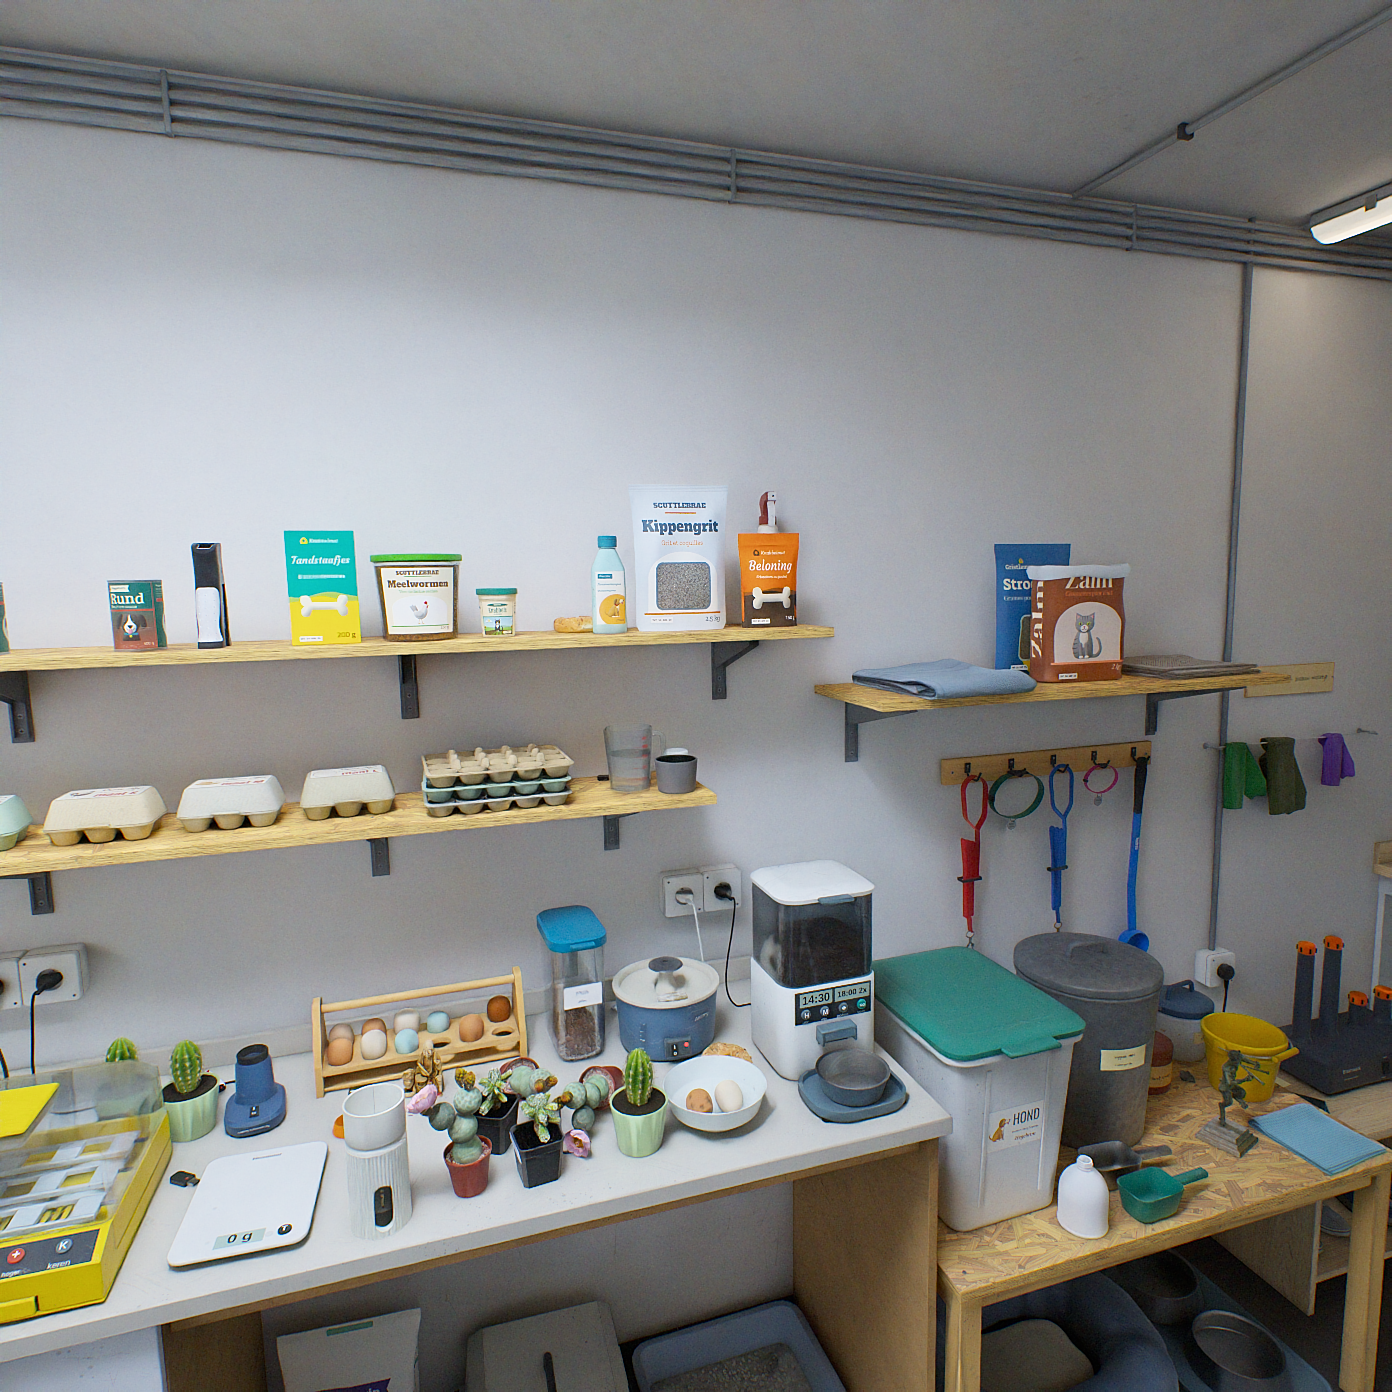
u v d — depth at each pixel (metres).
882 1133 1.412
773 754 1.939
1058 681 1.902
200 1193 1.274
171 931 1.607
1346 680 2.451
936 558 2.009
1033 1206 1.674
